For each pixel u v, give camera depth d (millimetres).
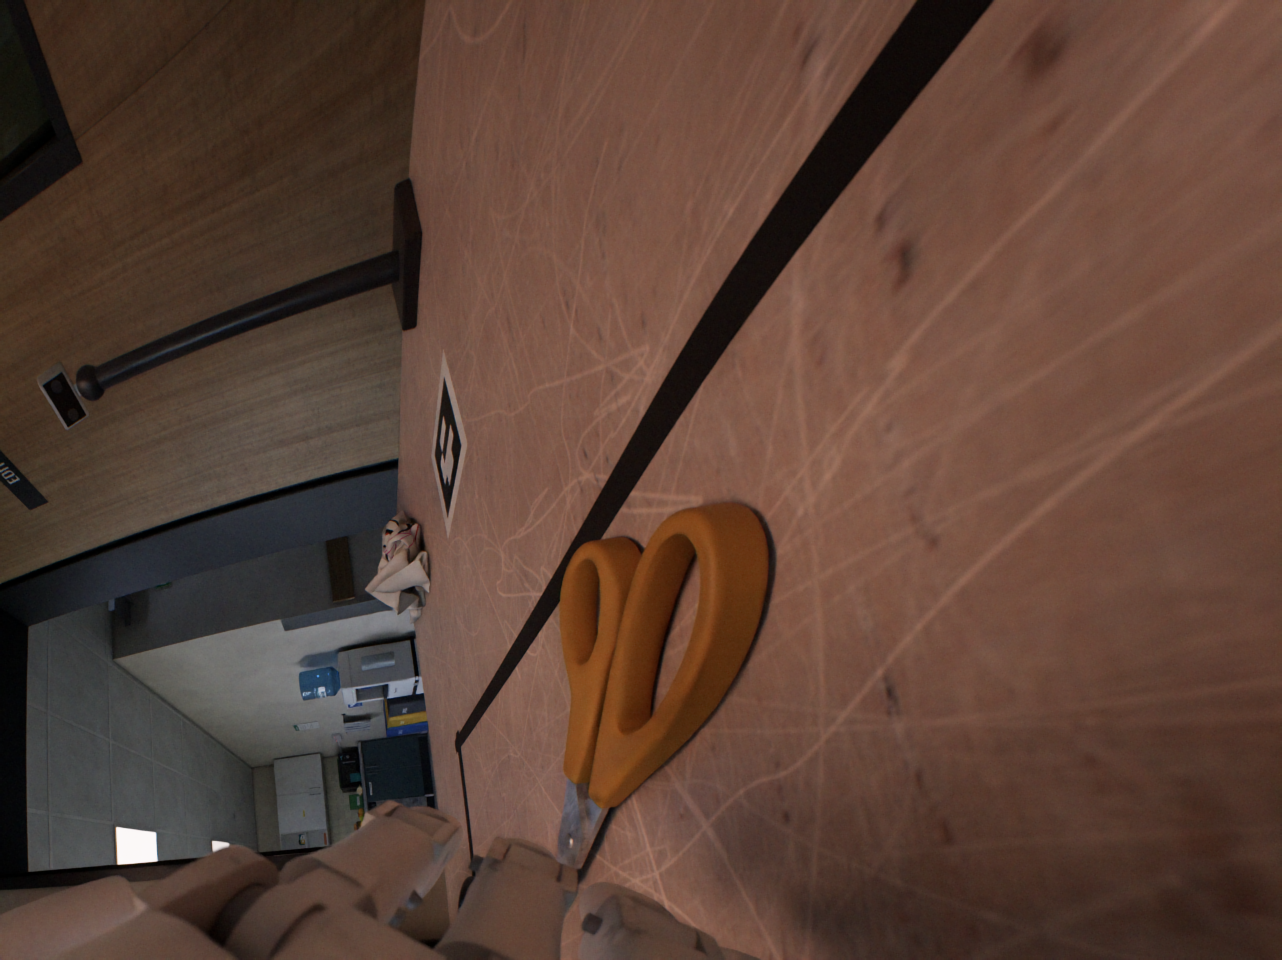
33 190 443
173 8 361
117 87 390
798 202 58
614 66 88
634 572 104
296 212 483
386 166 448
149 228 487
